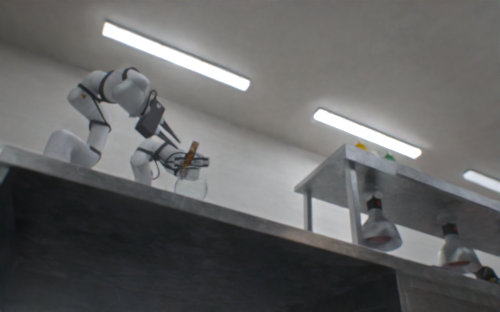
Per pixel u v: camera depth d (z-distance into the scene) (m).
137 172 1.629
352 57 2.926
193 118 3.489
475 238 2.015
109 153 2.936
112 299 1.336
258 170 3.505
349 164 1.473
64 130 1.198
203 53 3.001
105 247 1.045
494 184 4.052
